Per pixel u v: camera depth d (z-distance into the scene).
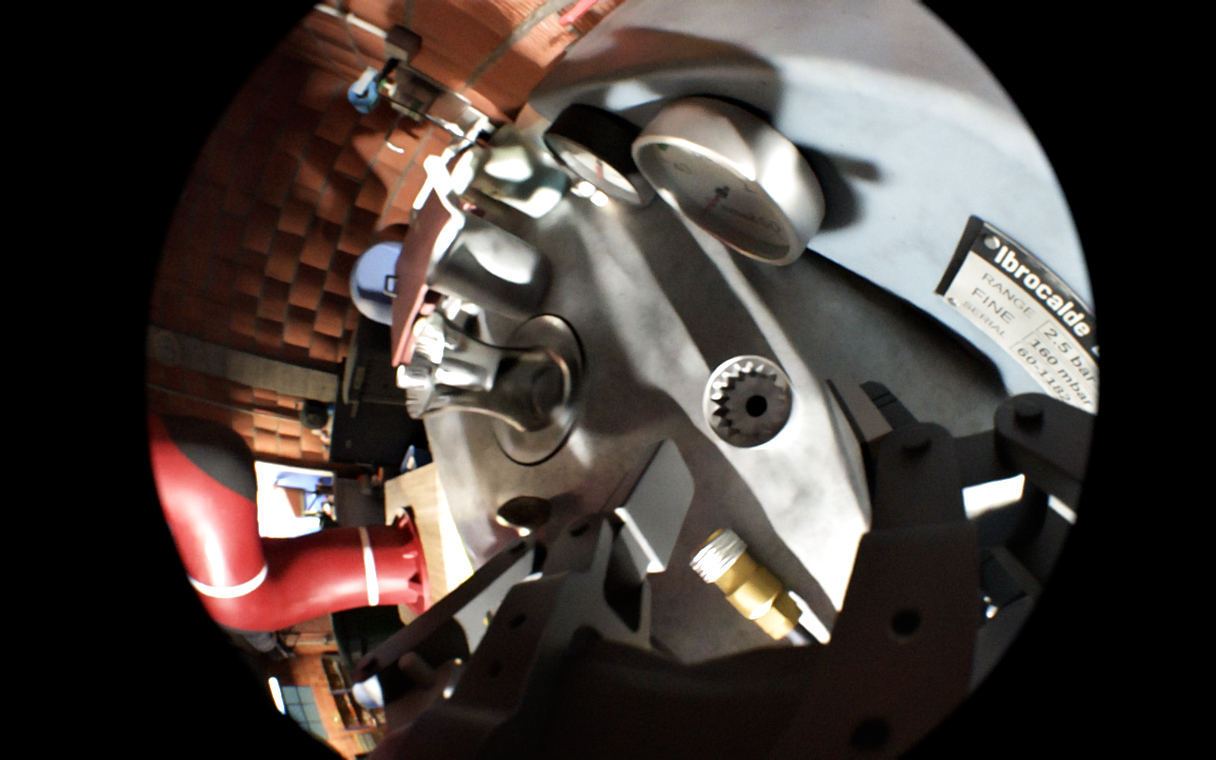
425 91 0.694
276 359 1.477
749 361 0.100
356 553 0.313
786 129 0.061
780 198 0.069
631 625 0.051
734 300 0.150
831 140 0.053
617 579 0.060
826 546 0.100
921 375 0.089
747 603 0.096
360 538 0.338
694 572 0.132
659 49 0.069
